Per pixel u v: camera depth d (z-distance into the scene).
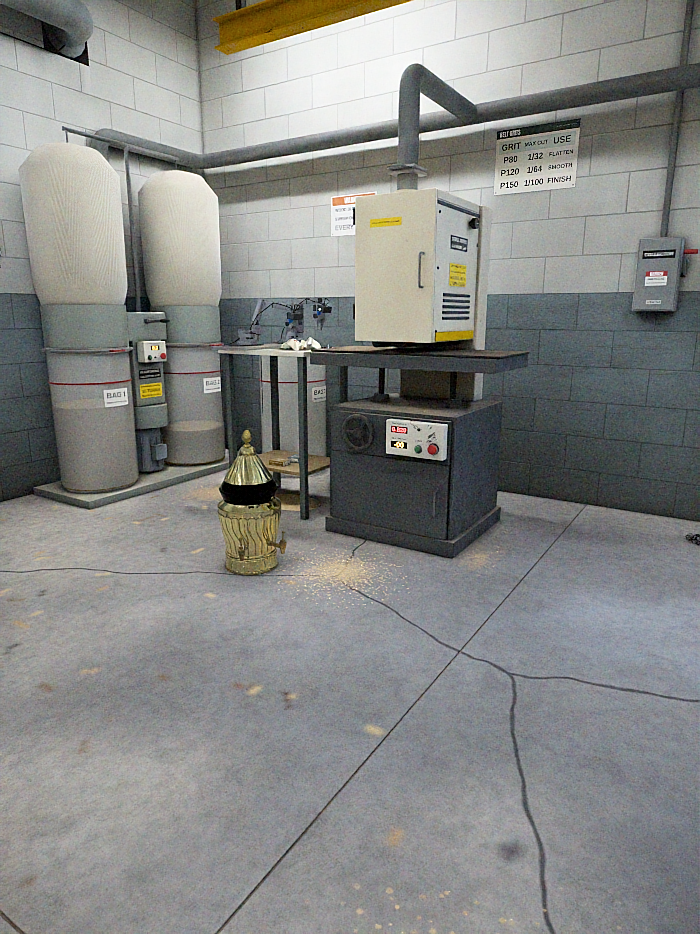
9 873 1.252
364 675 1.939
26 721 1.719
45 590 2.532
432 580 2.630
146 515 3.474
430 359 2.787
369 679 1.918
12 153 3.521
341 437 3.056
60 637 2.165
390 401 3.223
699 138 3.033
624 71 3.144
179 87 4.433
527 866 1.269
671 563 2.812
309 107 4.137
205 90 4.565
